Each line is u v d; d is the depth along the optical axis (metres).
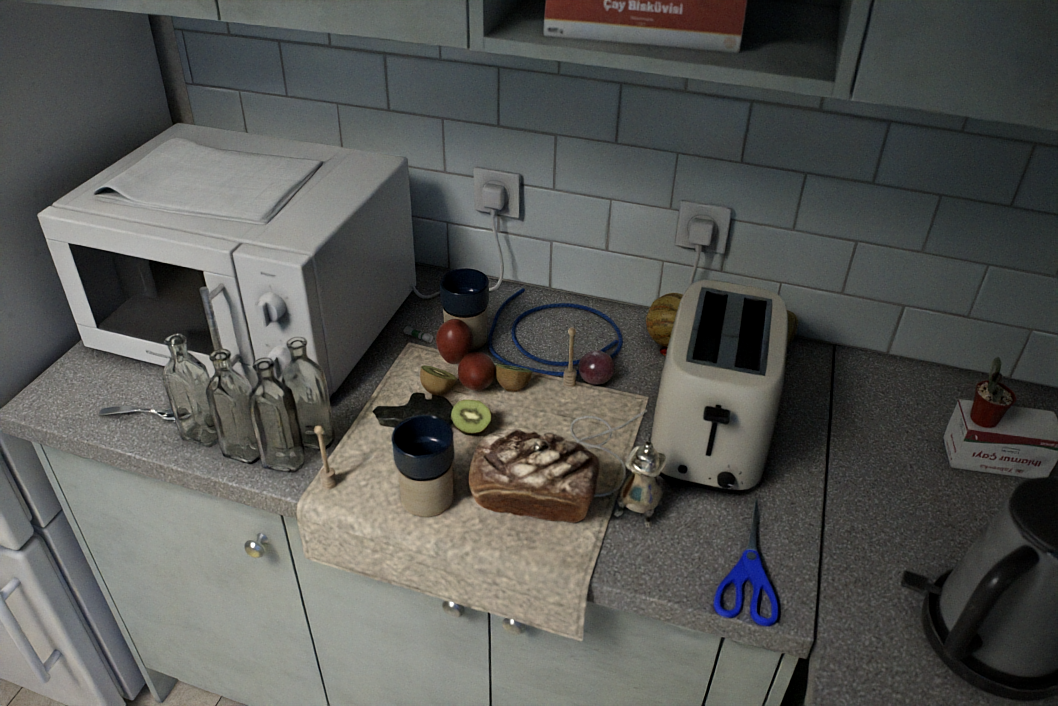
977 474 1.239
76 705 1.811
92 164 1.442
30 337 1.386
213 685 1.740
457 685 1.420
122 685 1.820
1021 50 0.838
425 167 1.534
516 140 1.447
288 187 1.328
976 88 0.873
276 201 1.292
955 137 1.218
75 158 1.402
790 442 1.290
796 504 1.191
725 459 1.161
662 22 0.979
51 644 1.646
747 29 1.054
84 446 1.277
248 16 1.092
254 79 1.536
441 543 1.128
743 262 1.446
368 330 1.418
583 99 1.366
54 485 1.461
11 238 1.309
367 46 1.429
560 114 1.393
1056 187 1.212
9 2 1.212
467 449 1.264
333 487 1.197
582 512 1.129
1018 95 0.863
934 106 0.897
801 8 1.132
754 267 1.445
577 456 1.113
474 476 1.127
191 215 1.268
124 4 1.139
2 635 1.710
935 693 0.963
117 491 1.402
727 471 1.173
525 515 1.165
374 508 1.170
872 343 1.459
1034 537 0.869
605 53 0.977
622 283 1.547
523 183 1.492
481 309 1.406
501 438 1.138
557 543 1.128
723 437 1.141
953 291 1.356
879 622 1.039
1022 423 1.212
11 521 1.421
